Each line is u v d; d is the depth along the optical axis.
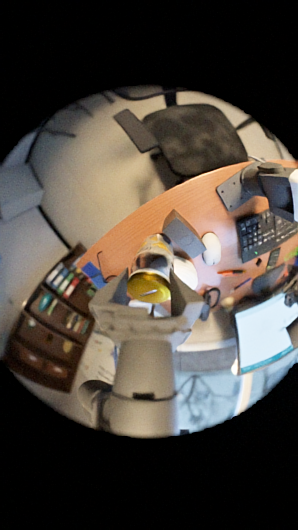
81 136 0.312
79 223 1.112
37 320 0.523
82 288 1.323
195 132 0.149
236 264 0.260
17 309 0.389
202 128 0.119
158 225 0.239
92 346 0.778
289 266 0.097
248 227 0.161
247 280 0.290
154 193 0.780
